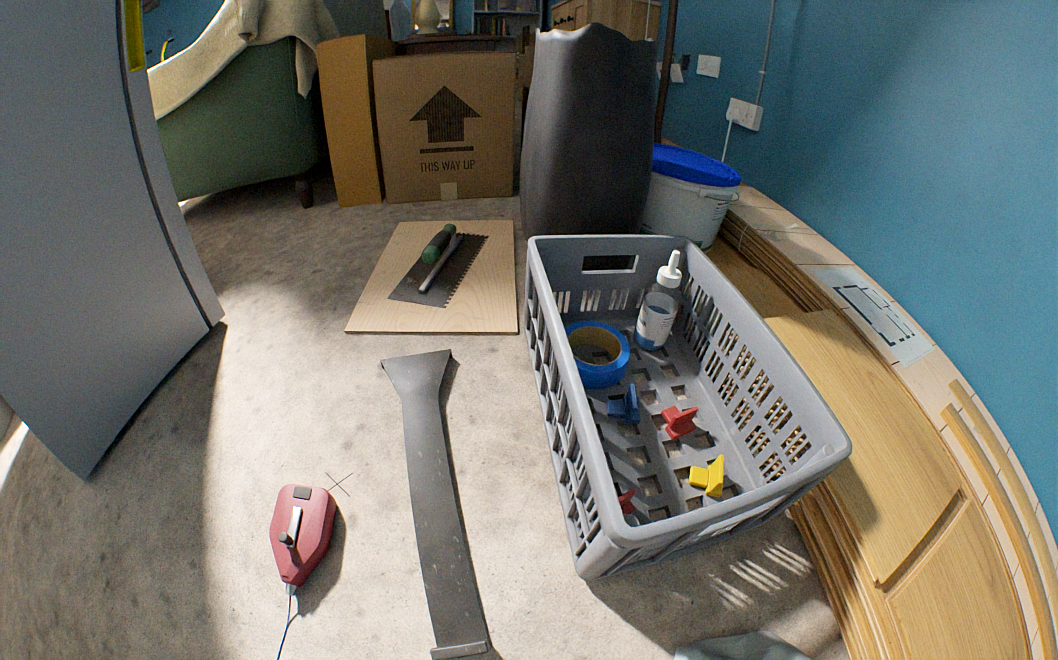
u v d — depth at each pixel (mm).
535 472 404
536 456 421
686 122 1363
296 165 864
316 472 375
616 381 496
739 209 832
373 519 341
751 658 200
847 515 237
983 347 310
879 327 468
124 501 253
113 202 282
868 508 232
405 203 1007
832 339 446
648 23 1356
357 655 218
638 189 586
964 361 359
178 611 181
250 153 789
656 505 357
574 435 307
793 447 328
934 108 341
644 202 620
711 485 358
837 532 239
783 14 675
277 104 733
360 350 544
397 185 969
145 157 318
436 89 818
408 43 1022
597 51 447
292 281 687
